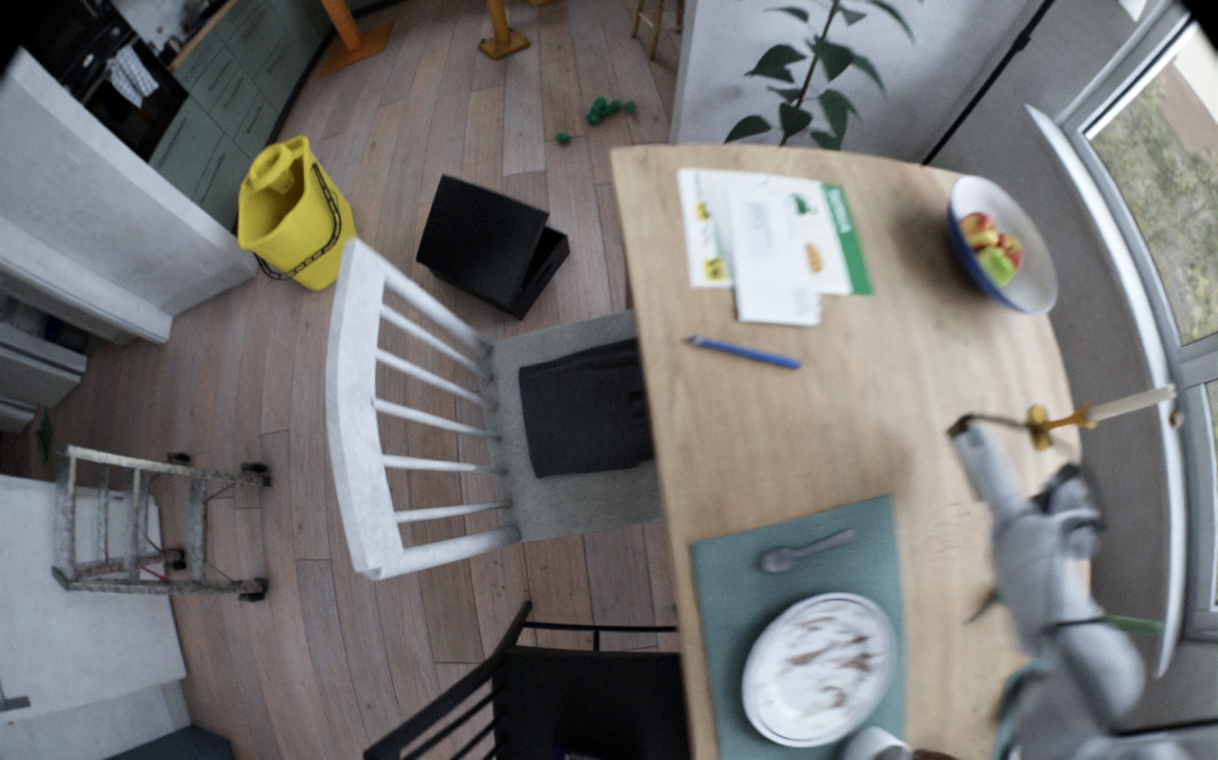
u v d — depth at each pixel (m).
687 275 0.525
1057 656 0.136
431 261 1.197
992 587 0.442
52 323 1.149
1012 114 0.673
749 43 0.820
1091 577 0.657
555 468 0.739
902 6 0.584
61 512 0.452
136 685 0.727
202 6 0.749
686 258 0.530
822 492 0.474
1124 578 0.527
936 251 0.541
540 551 1.188
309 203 0.999
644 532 1.197
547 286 1.337
